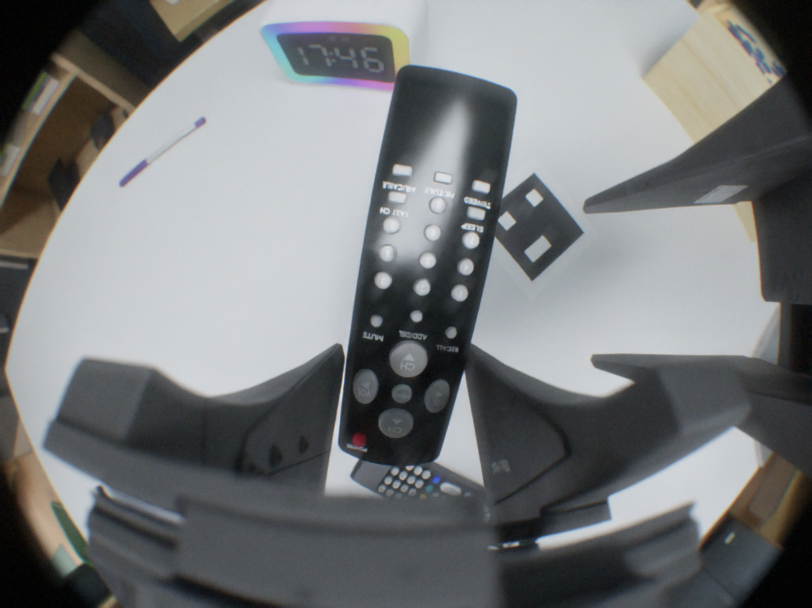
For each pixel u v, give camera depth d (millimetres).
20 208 447
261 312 275
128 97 489
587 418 50
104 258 279
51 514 1072
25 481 1080
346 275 273
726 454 266
